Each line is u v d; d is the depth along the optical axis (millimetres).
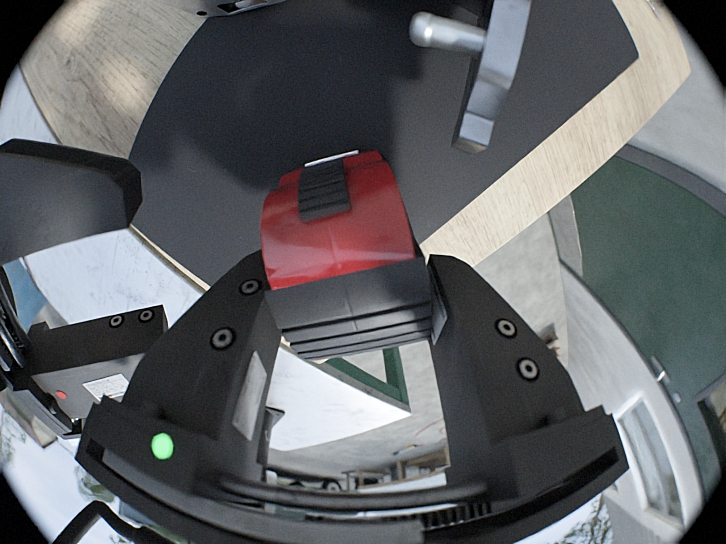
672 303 310
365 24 70
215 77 78
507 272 1274
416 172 119
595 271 825
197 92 80
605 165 419
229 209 123
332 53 80
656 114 130
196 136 95
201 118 90
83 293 166
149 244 151
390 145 110
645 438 557
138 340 59
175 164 102
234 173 112
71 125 56
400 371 394
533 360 54
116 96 64
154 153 94
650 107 62
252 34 67
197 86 78
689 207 153
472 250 154
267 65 79
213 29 59
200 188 113
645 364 531
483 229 145
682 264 233
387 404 306
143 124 81
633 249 467
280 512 3372
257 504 194
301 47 76
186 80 74
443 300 76
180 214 120
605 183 467
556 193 129
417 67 85
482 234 147
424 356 1680
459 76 87
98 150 81
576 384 2123
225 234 132
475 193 127
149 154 94
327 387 268
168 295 177
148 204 112
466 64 82
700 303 170
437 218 136
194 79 75
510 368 53
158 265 158
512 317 67
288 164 113
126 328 60
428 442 3165
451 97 94
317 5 61
